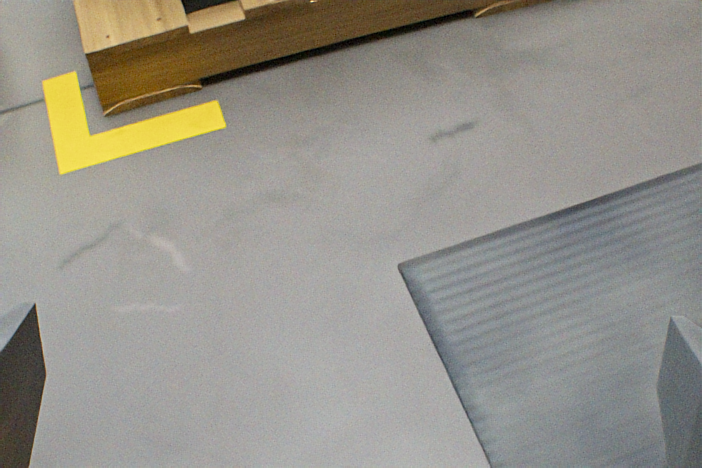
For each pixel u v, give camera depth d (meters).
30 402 0.122
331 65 1.571
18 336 0.117
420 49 1.583
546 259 1.366
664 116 1.500
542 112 1.510
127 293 1.371
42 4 1.674
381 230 1.410
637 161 1.457
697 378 0.113
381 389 1.285
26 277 1.389
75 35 1.630
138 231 1.423
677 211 1.399
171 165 1.481
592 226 1.390
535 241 1.381
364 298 1.355
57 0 1.677
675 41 1.580
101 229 1.427
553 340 1.302
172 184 1.463
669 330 0.124
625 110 1.508
